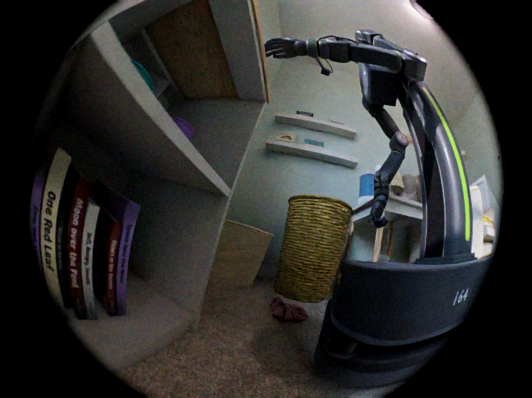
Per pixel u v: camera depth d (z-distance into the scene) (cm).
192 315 20.9
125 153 21.1
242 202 119.7
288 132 137.1
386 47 25.0
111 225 11.8
